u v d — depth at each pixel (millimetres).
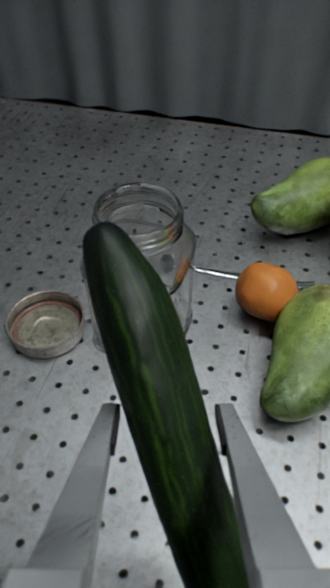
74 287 508
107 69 735
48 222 582
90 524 159
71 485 177
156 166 665
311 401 374
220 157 681
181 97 739
